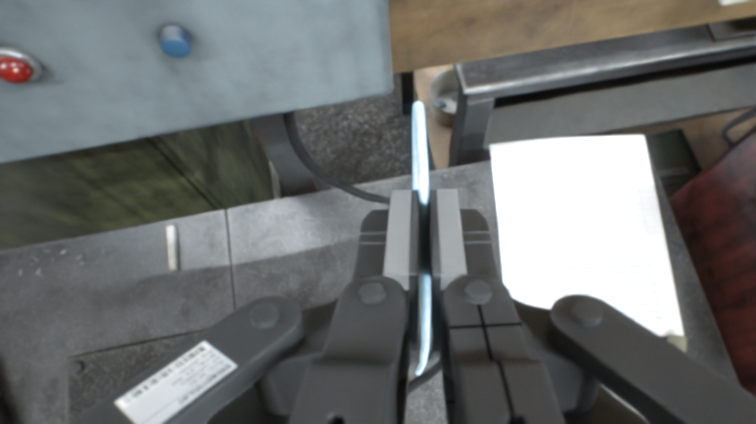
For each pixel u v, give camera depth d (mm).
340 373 68
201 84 278
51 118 278
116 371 562
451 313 84
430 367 576
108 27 229
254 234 626
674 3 444
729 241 607
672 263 615
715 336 587
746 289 593
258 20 244
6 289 604
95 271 611
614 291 603
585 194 643
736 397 69
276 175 1417
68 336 586
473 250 107
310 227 629
